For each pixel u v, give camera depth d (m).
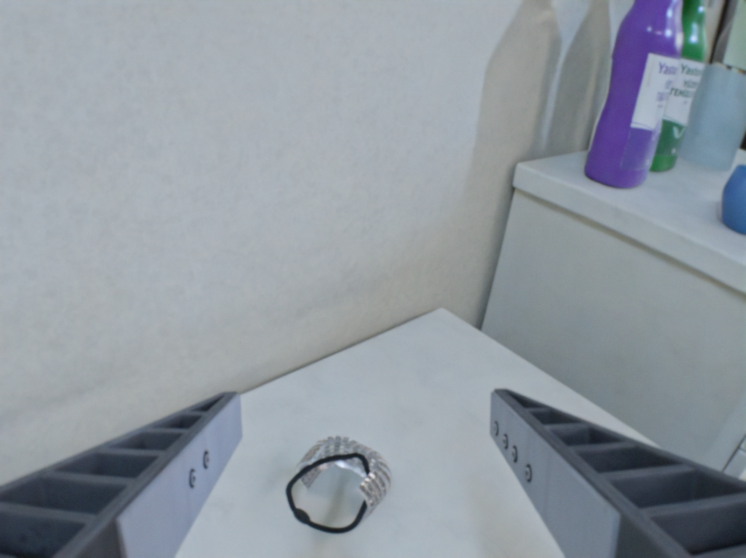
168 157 0.326
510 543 0.343
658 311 0.507
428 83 0.449
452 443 0.420
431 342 0.534
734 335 0.452
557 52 0.554
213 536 0.325
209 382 0.436
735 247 0.446
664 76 0.485
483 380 0.491
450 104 0.479
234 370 0.449
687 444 0.514
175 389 0.414
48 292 0.308
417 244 0.541
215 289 0.399
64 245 0.304
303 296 0.466
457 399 0.466
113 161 0.303
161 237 0.349
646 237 0.487
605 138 0.524
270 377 0.484
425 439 0.421
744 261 0.422
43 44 0.243
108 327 0.350
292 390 0.454
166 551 0.092
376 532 0.343
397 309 0.568
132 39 0.276
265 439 0.403
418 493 0.375
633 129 0.507
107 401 0.374
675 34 0.468
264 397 0.443
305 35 0.350
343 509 0.356
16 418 0.325
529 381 0.496
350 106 0.405
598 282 0.551
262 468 0.379
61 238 0.300
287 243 0.427
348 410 0.441
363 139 0.430
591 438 0.119
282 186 0.398
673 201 0.535
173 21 0.287
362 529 0.344
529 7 0.490
